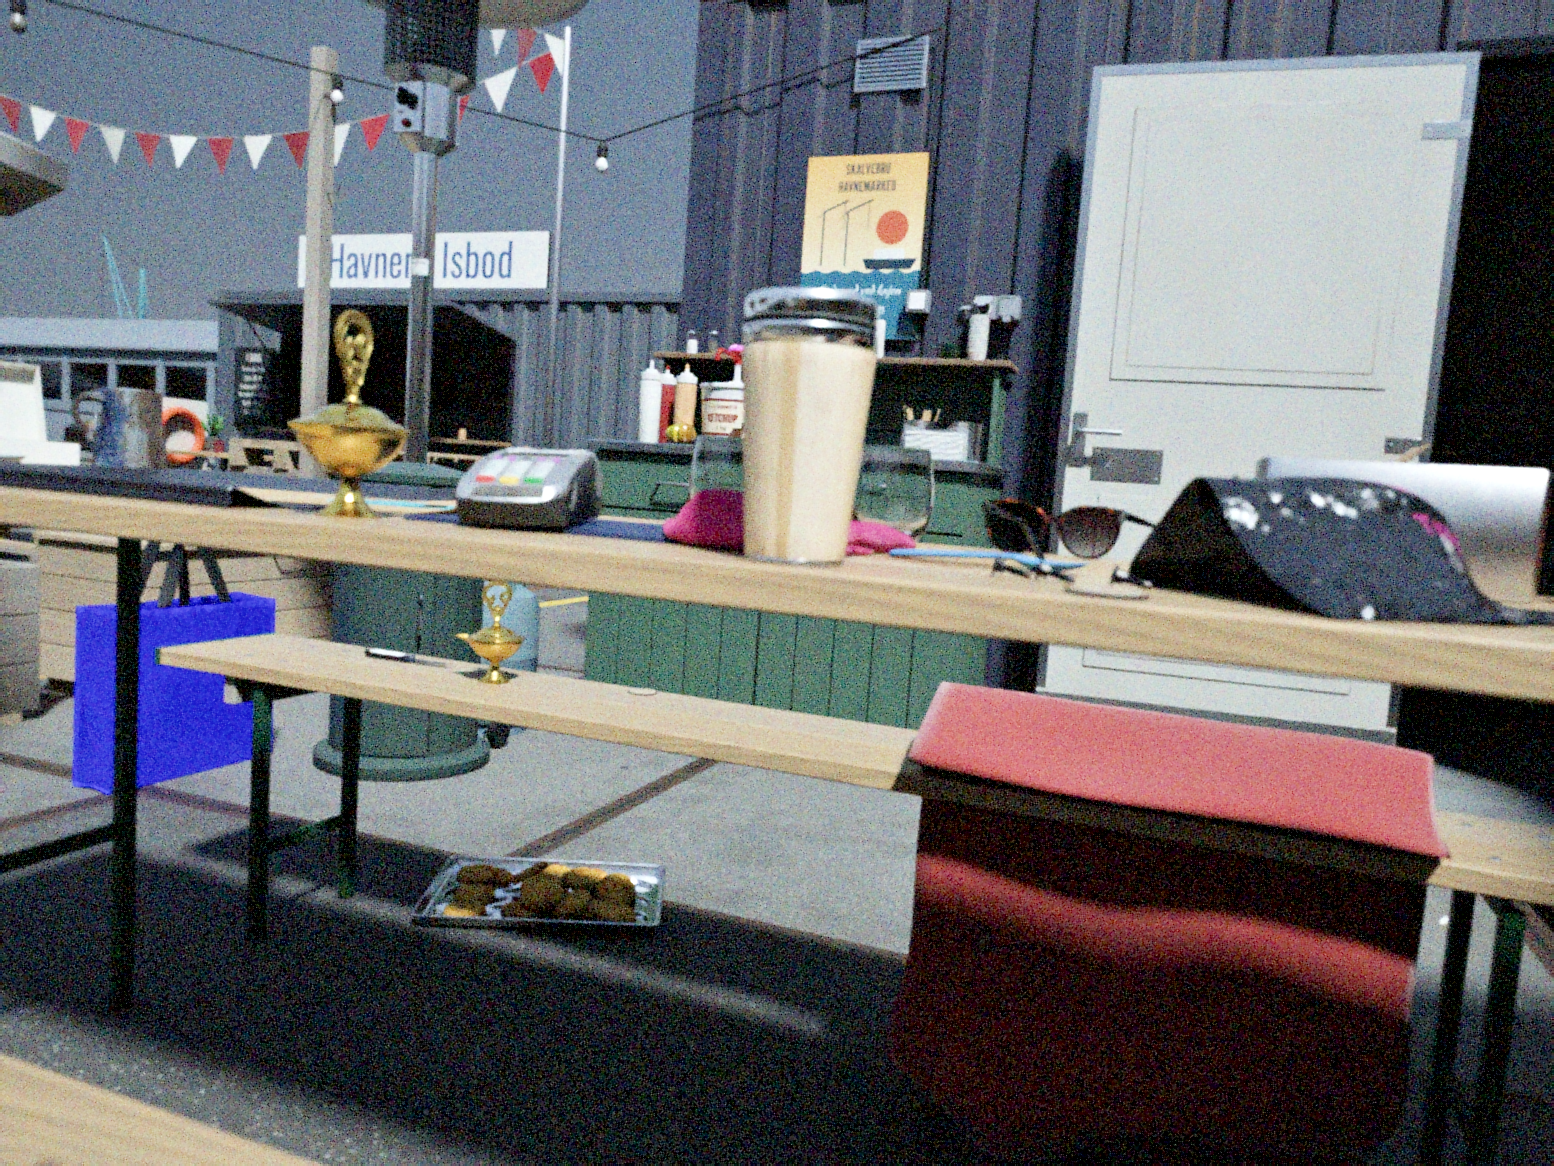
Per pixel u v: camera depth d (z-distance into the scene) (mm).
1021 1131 1271
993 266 3435
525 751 3120
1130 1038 1297
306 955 1763
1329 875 1249
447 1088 1417
